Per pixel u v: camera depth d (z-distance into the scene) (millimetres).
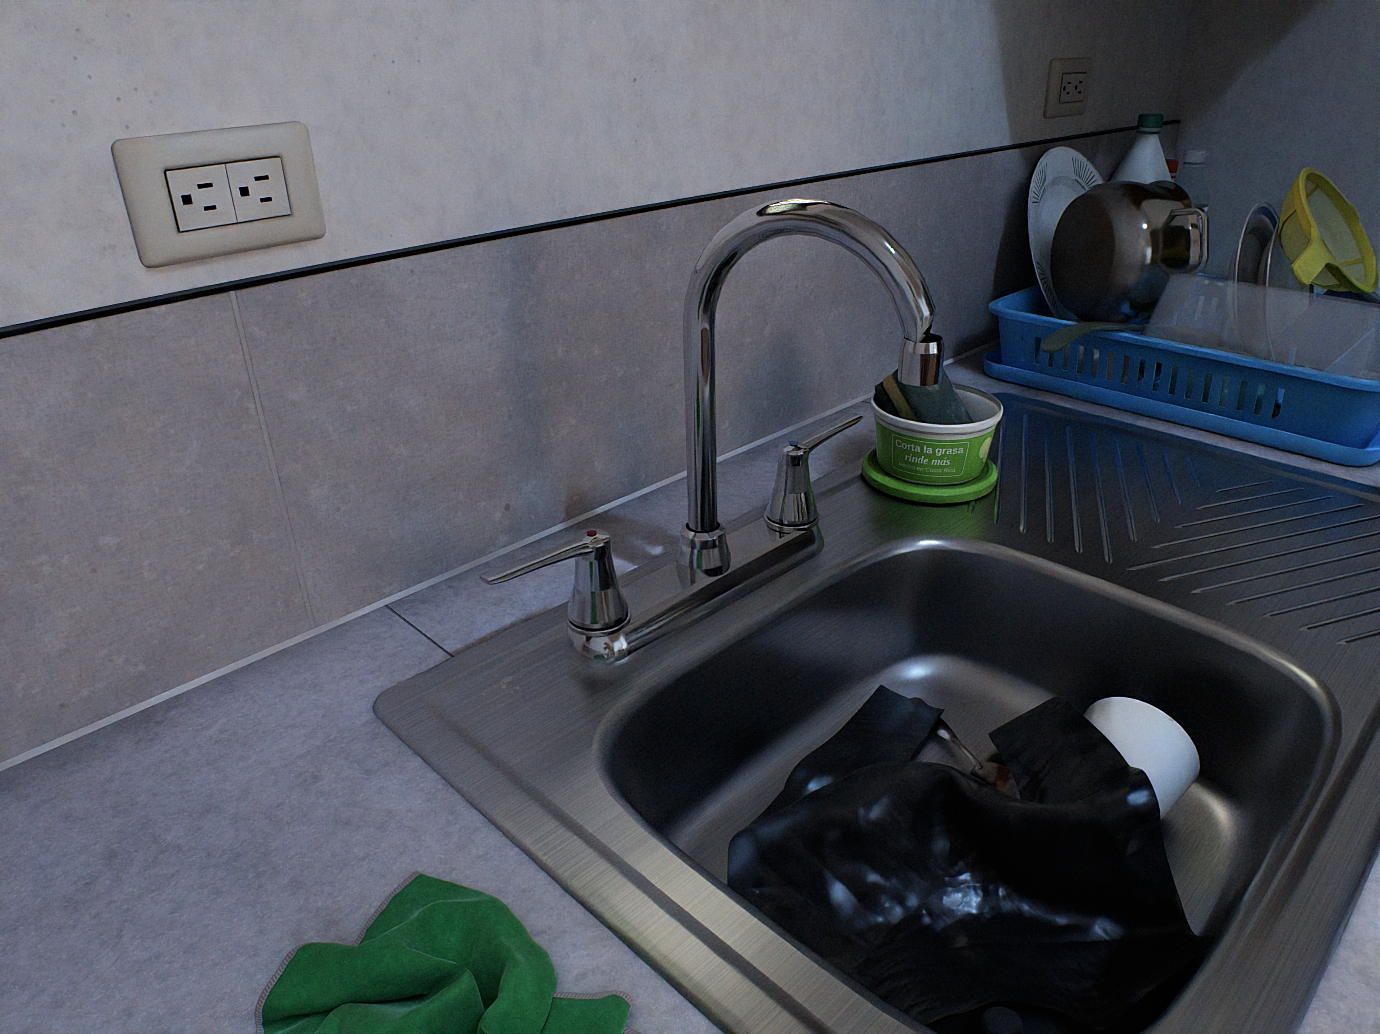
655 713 617
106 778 544
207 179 536
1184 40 1429
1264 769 626
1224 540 759
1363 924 428
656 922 442
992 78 1086
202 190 536
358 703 604
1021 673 771
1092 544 760
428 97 624
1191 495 834
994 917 585
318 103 575
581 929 445
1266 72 1370
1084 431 974
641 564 755
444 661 636
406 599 717
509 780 531
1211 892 593
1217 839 633
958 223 1109
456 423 708
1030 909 588
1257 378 922
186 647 614
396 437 676
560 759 549
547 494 794
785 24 830
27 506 521
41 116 477
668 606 656
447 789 532
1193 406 984
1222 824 642
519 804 514
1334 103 1322
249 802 525
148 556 578
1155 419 1005
